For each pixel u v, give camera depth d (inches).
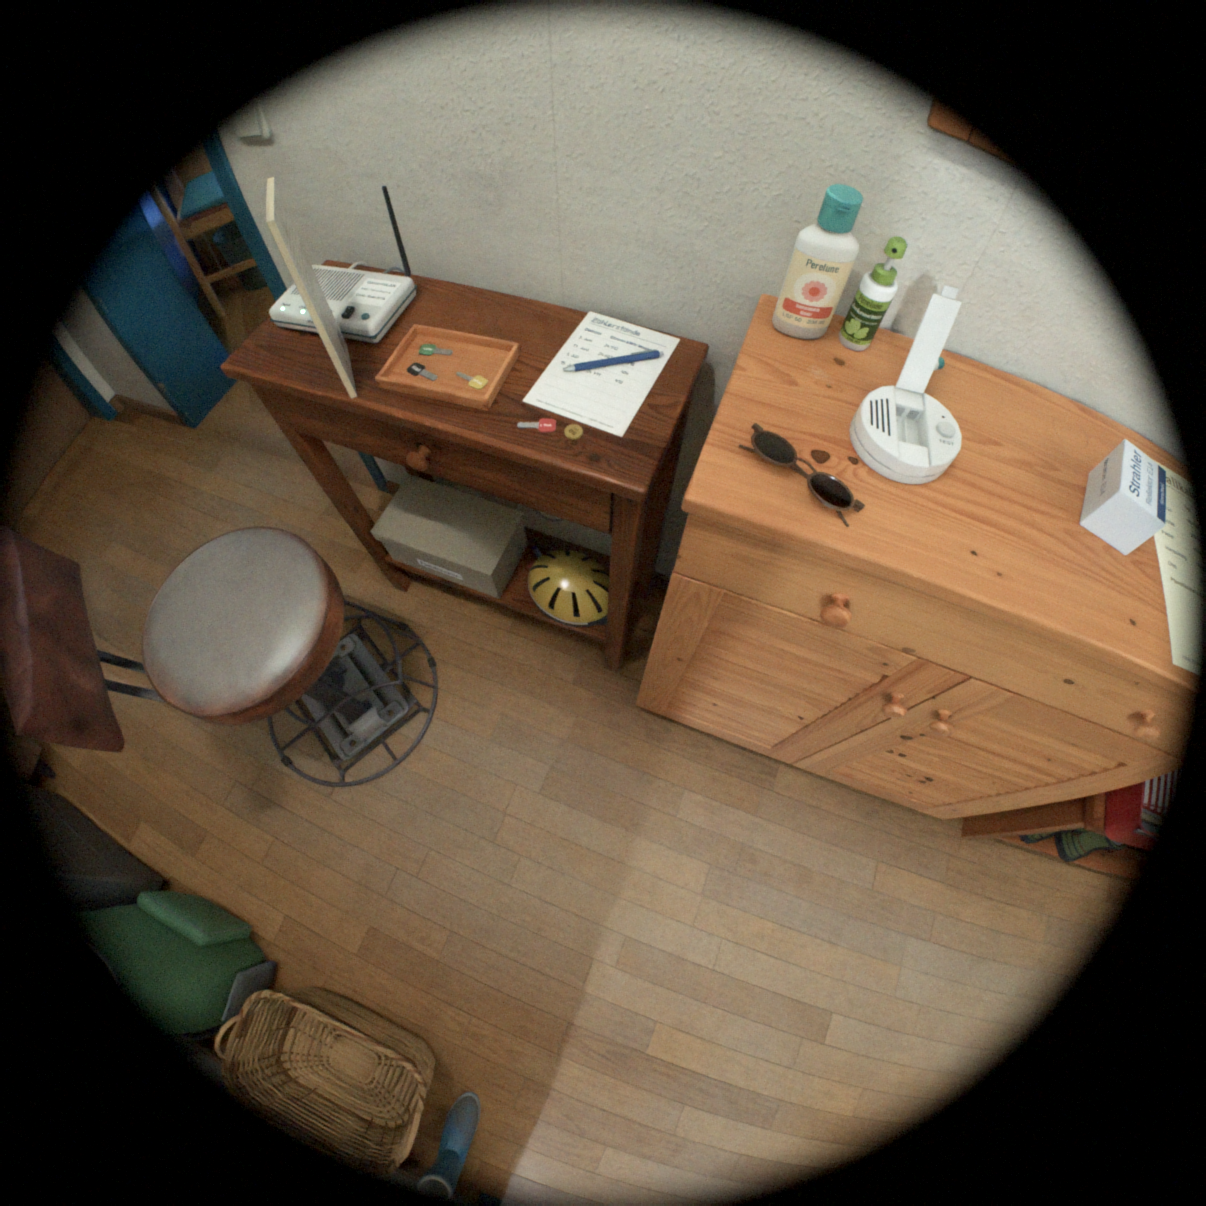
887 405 20.80
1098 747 24.47
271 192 20.15
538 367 28.93
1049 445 21.91
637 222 25.91
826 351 24.05
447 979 42.72
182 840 46.91
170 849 46.48
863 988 42.07
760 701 37.37
